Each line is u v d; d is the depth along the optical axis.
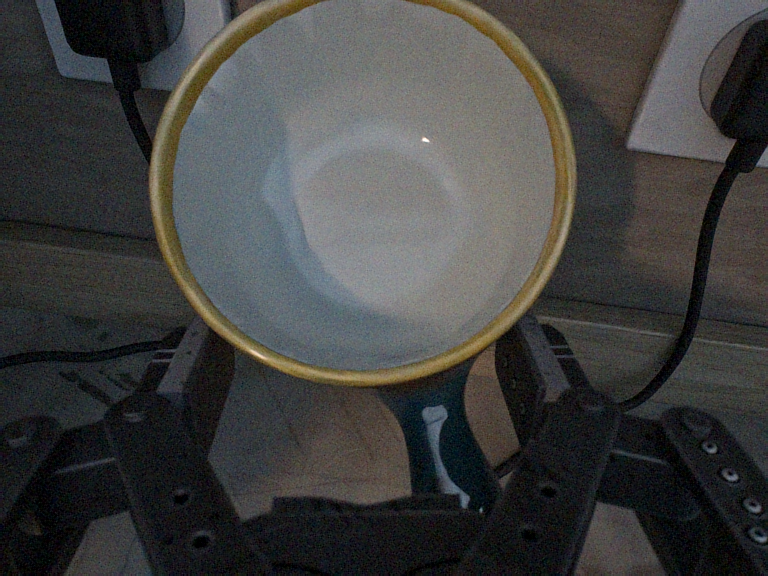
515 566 0.077
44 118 0.294
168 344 0.139
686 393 0.344
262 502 0.292
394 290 0.188
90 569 0.264
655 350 0.323
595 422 0.109
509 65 0.150
